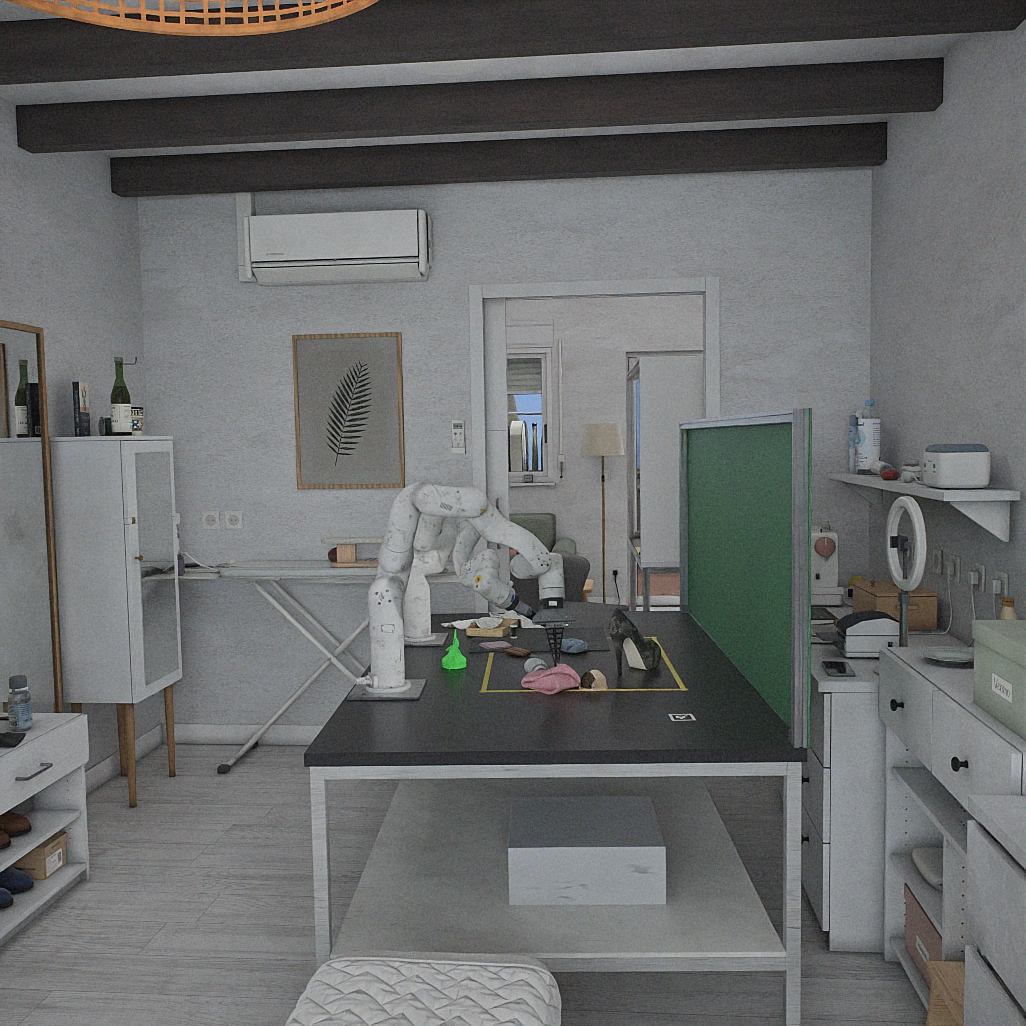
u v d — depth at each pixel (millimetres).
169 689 4302
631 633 3021
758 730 2433
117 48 2942
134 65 2942
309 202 4576
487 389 4595
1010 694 1920
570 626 3813
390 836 3058
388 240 4361
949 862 2253
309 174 4318
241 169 4345
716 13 2775
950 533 3365
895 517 2855
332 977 1826
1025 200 2730
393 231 4356
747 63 3412
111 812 3934
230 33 1410
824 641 3211
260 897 3176
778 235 4390
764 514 2689
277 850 3540
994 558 2977
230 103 3625
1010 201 2833
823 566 3885
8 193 3656
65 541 3904
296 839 3635
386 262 4381
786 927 2333
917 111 3483
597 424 7952
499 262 4514
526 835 2660
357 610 4699
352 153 4294
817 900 2854
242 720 4795
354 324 4599
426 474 4619
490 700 2755
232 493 4714
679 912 2539
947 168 3359
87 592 3911
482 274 4526
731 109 3461
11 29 2968
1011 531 2848
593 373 8272
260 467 4692
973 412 3139
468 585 3144
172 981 2689
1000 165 2903
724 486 3258
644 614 4043
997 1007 1652
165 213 4644
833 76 3421
